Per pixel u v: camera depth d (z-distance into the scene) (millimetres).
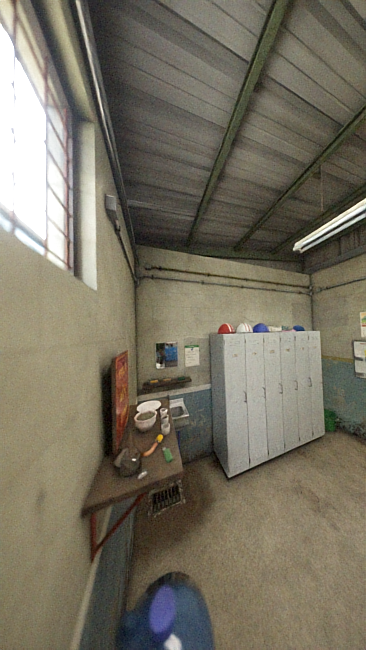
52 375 306
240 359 1769
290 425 2035
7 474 209
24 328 242
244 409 1766
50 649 283
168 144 1004
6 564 205
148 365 1809
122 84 758
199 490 1610
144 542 1220
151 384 1714
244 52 697
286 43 686
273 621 872
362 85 848
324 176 1421
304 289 2914
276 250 2622
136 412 903
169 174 1195
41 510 269
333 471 1778
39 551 262
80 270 543
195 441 1996
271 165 1227
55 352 317
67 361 360
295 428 2069
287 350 2061
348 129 1033
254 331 2125
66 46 419
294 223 2038
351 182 1496
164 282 1914
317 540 1201
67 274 369
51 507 295
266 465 1885
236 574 1045
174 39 650
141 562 1113
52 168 523
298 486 1620
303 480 1683
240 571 1057
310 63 750
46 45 402
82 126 560
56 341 321
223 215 1714
